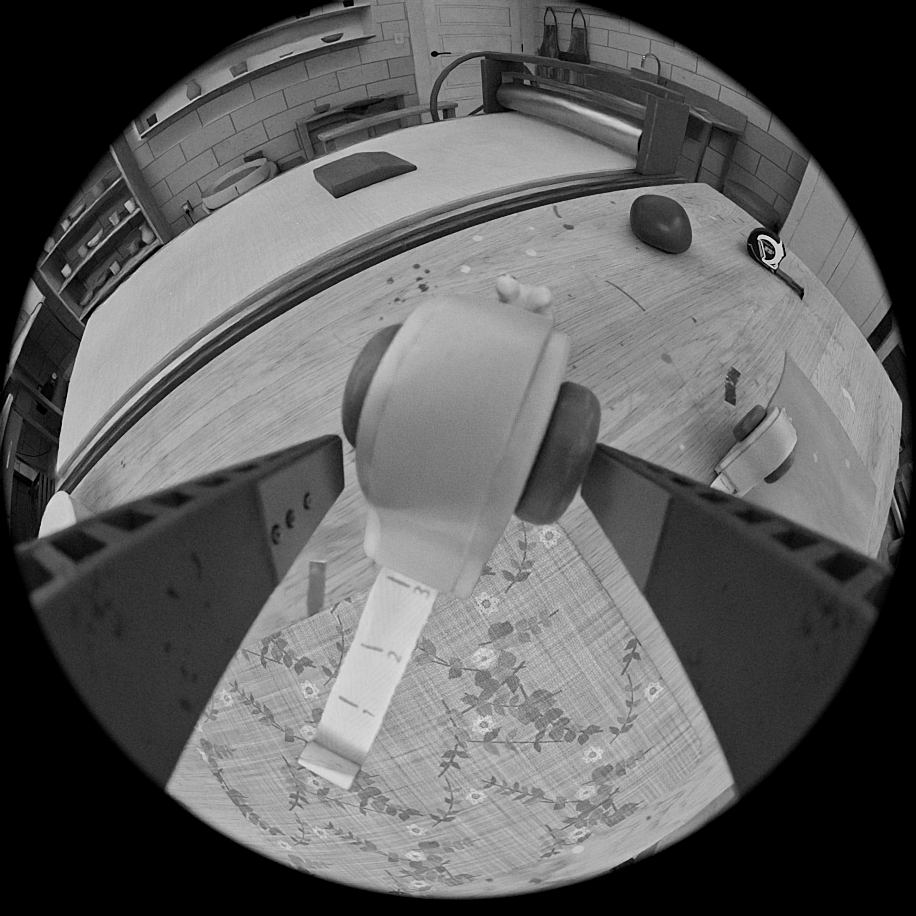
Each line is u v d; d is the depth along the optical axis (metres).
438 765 0.184
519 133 0.615
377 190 0.496
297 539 0.067
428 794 0.172
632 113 1.311
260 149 1.675
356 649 0.104
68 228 0.853
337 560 0.258
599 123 0.508
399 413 0.070
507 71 0.600
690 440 0.278
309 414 0.314
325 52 1.183
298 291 0.409
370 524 0.104
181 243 0.544
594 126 0.526
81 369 0.421
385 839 0.146
